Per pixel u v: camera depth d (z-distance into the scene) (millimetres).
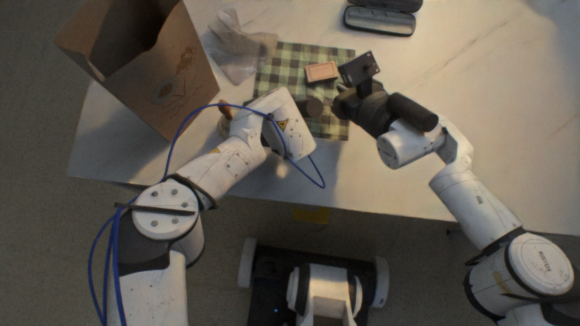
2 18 1795
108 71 678
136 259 398
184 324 396
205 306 1500
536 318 421
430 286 1525
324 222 1581
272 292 1354
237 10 939
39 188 1604
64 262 1533
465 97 890
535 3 953
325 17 937
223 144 539
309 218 1585
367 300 1337
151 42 729
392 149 583
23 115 1680
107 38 627
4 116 1678
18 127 1667
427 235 1573
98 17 584
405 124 606
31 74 1727
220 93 887
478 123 875
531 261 427
